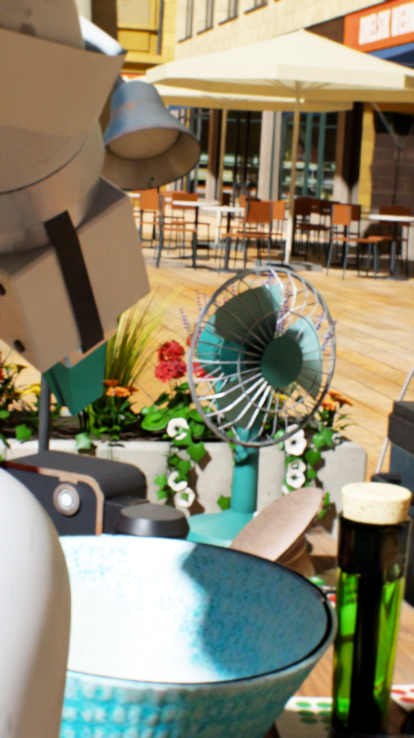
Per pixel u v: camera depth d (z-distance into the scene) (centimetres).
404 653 107.9
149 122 109.3
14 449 317.2
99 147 55.1
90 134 54.0
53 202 53.6
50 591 32.1
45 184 52.9
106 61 51.6
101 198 57.0
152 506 87.7
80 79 51.0
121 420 331.3
